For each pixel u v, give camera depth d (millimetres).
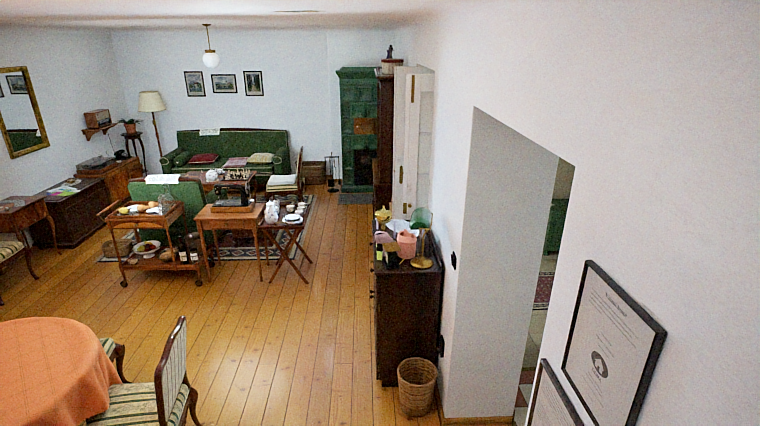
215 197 4831
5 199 4444
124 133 6615
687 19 638
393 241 2740
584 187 951
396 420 2724
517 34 1352
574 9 984
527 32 1269
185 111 7014
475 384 2584
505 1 1430
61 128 5413
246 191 4062
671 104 676
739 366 555
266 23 4735
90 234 5318
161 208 3911
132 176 6278
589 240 933
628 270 795
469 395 2619
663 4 689
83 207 5090
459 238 2223
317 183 7129
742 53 544
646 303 744
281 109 7053
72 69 5626
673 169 674
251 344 3404
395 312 2725
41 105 5072
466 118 2043
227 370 3134
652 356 709
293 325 3632
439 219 2810
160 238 4581
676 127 666
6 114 4552
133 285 4214
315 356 3277
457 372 2540
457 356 2491
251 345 3392
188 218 4579
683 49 648
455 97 2278
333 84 6682
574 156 994
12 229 4184
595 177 905
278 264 4353
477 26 1826
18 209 4187
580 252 973
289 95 6966
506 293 2324
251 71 6778
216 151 7053
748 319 541
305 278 4348
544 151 2009
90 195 5225
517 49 1354
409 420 2724
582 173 959
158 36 6546
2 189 4504
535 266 2261
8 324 2407
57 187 5113
